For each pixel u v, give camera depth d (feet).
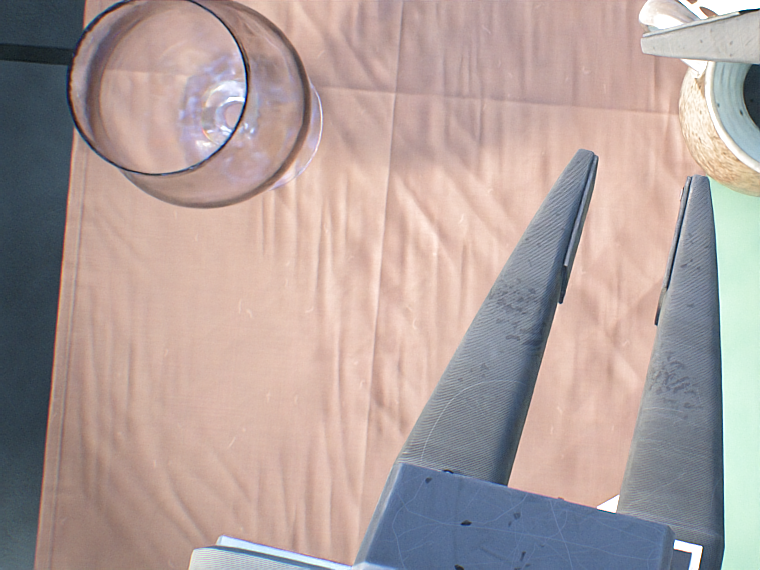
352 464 2.256
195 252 2.267
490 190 2.267
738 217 2.266
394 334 2.261
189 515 2.255
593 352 2.259
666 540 0.779
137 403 2.260
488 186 2.267
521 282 1.225
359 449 2.256
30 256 4.703
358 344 2.261
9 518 4.678
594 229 2.264
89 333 2.264
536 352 1.191
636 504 1.112
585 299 2.261
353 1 2.277
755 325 2.261
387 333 2.261
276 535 2.253
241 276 2.265
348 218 2.267
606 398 2.257
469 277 2.263
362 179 2.269
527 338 1.192
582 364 2.258
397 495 0.776
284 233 2.267
